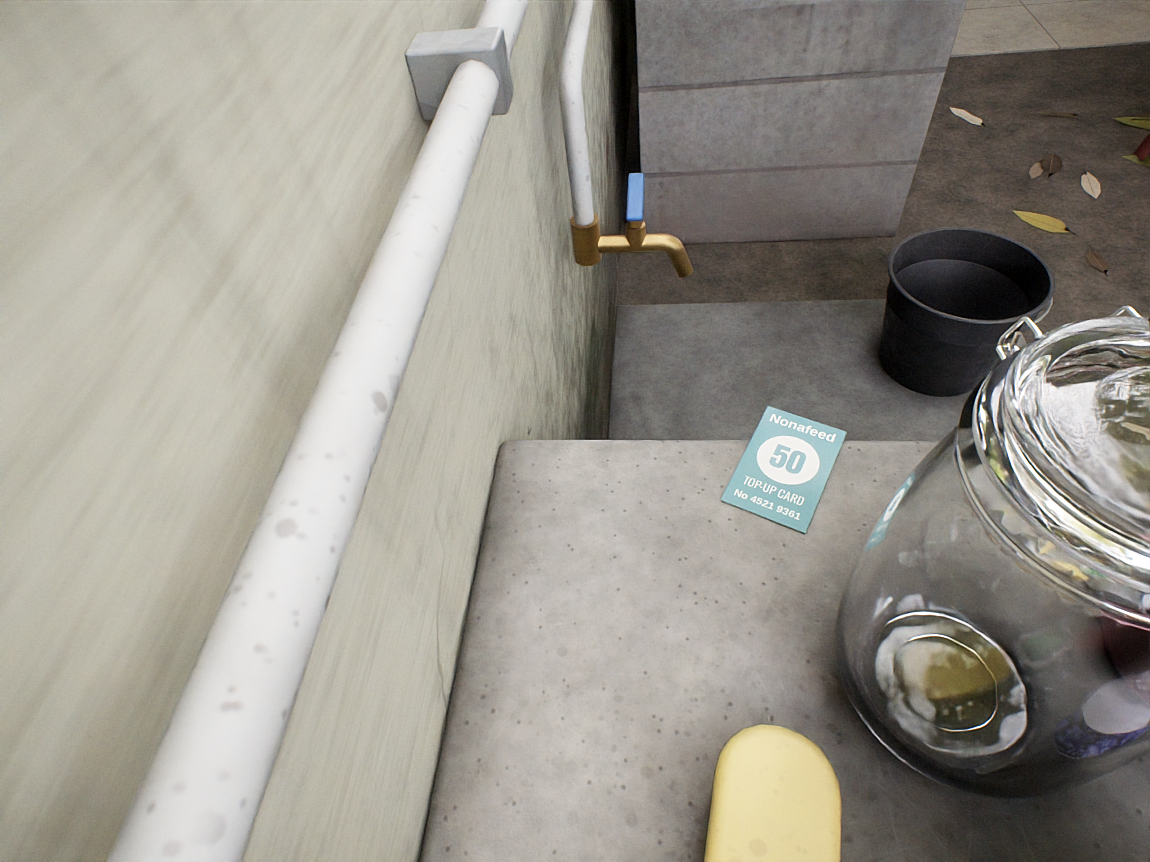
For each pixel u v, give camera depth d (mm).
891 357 1330
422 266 219
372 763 276
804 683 349
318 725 233
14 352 124
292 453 168
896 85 1382
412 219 229
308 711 226
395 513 299
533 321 611
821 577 385
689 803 320
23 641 126
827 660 355
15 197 125
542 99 656
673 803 321
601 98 1255
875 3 1272
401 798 306
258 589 144
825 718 337
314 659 230
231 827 122
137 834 116
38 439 129
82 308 139
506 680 366
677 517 420
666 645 369
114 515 147
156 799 119
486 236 451
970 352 1200
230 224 186
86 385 140
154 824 116
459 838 321
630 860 308
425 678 336
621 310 1586
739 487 427
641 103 1456
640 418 1371
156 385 159
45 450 131
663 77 1410
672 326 1533
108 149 145
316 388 186
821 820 273
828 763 287
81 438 139
